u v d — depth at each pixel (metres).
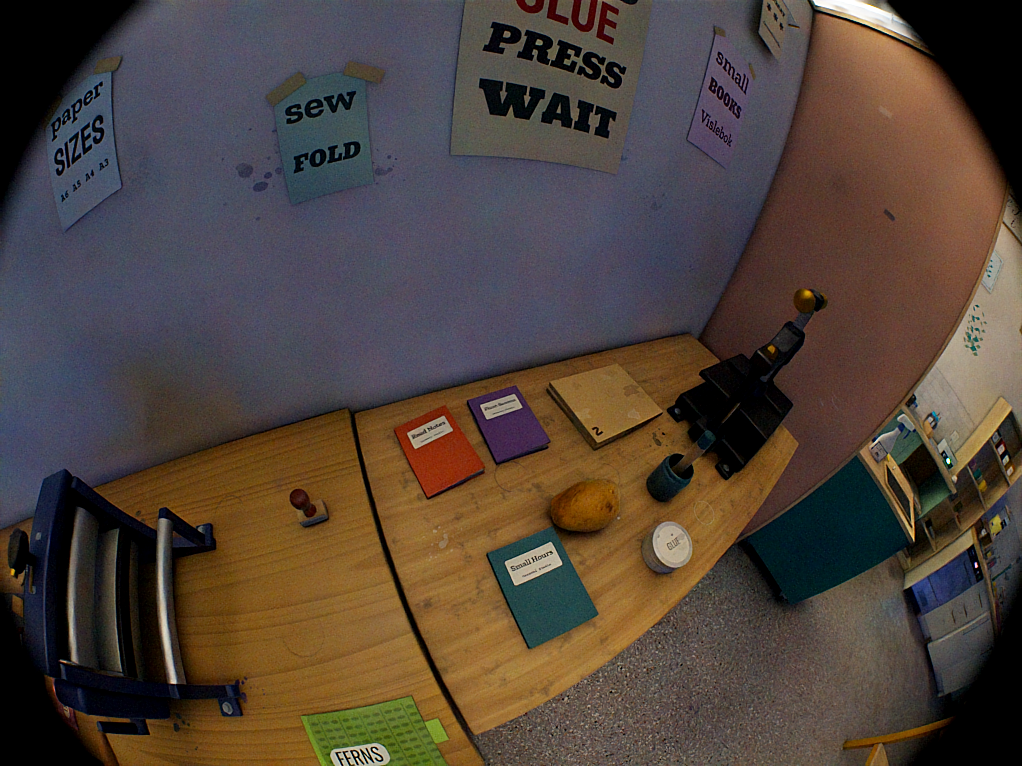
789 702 0.554
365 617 0.297
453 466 0.479
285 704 0.183
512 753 0.572
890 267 0.333
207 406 0.351
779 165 0.529
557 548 0.405
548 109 0.298
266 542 0.325
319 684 0.219
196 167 0.150
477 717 0.244
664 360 0.818
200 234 0.205
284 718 0.169
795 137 0.426
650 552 0.406
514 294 0.529
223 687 0.149
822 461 0.672
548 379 0.679
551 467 0.523
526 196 0.398
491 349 0.602
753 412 0.528
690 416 0.639
